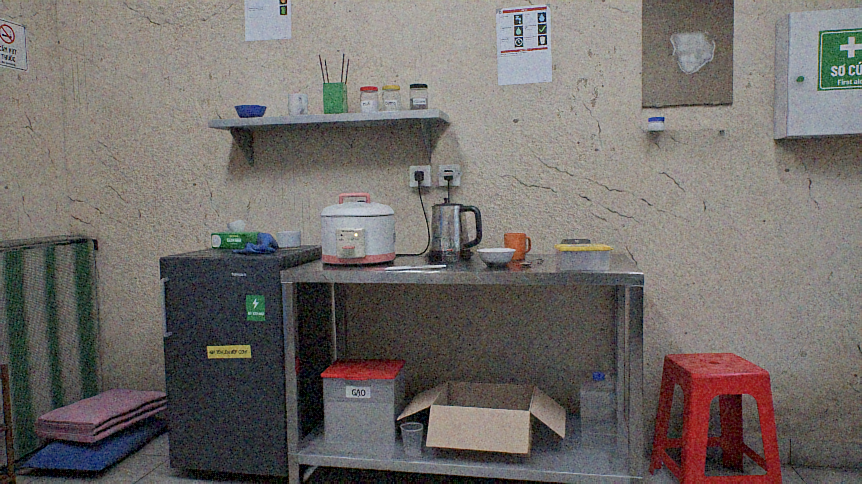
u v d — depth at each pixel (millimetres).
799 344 2322
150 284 2844
